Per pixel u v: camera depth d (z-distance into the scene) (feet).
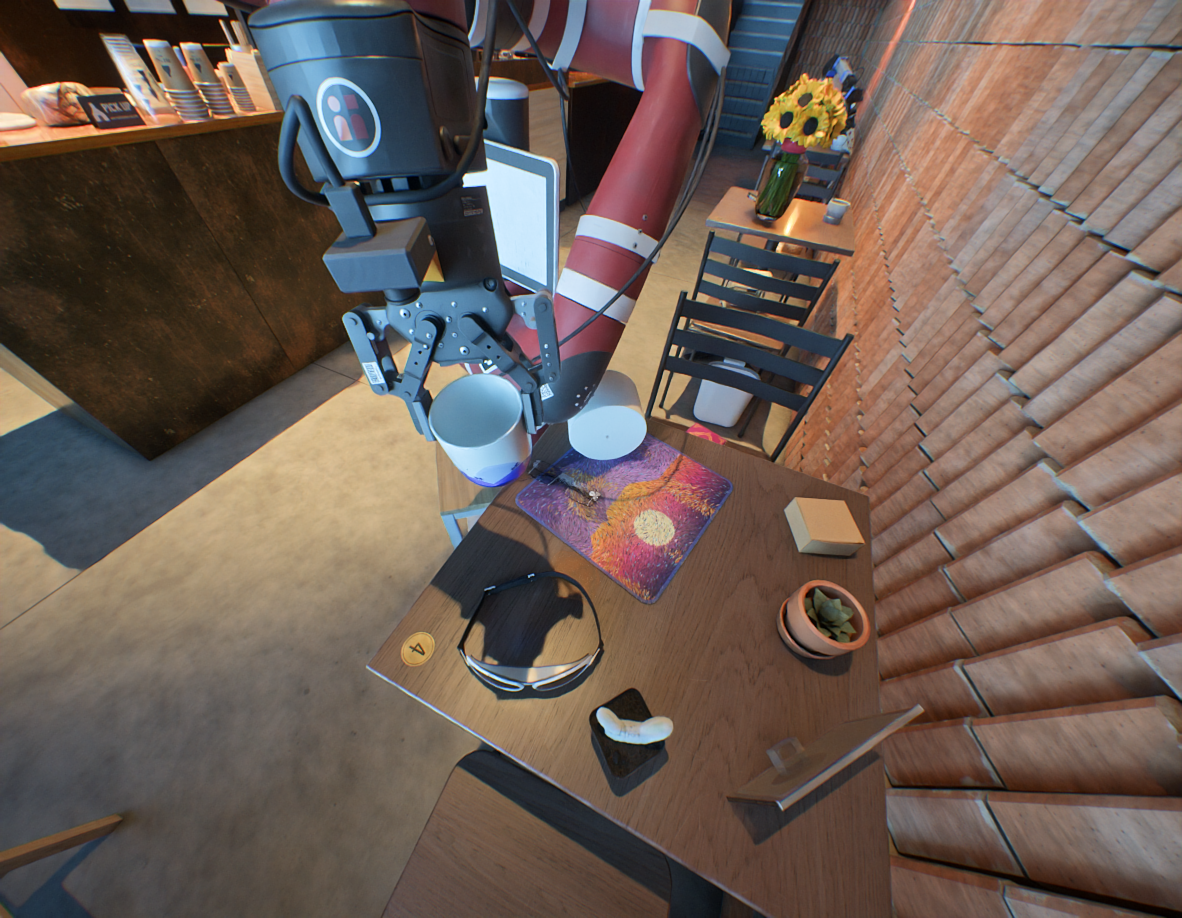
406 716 3.400
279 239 5.412
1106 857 1.065
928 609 2.027
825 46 22.884
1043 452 1.731
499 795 2.001
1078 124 2.277
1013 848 1.280
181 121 4.198
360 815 2.972
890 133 7.196
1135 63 2.055
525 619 1.671
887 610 2.273
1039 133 2.636
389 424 5.703
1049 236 2.200
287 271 5.653
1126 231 1.709
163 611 3.831
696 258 10.529
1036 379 1.897
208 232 4.697
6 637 3.597
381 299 7.310
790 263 4.108
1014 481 1.743
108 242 4.007
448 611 1.672
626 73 1.398
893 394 3.251
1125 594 1.222
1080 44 2.563
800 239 5.041
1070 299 1.855
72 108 3.731
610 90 12.328
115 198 3.944
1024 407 1.855
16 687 3.355
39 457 4.924
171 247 4.449
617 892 1.806
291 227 5.494
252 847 2.825
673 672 1.572
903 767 1.797
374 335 0.826
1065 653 1.316
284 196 5.280
